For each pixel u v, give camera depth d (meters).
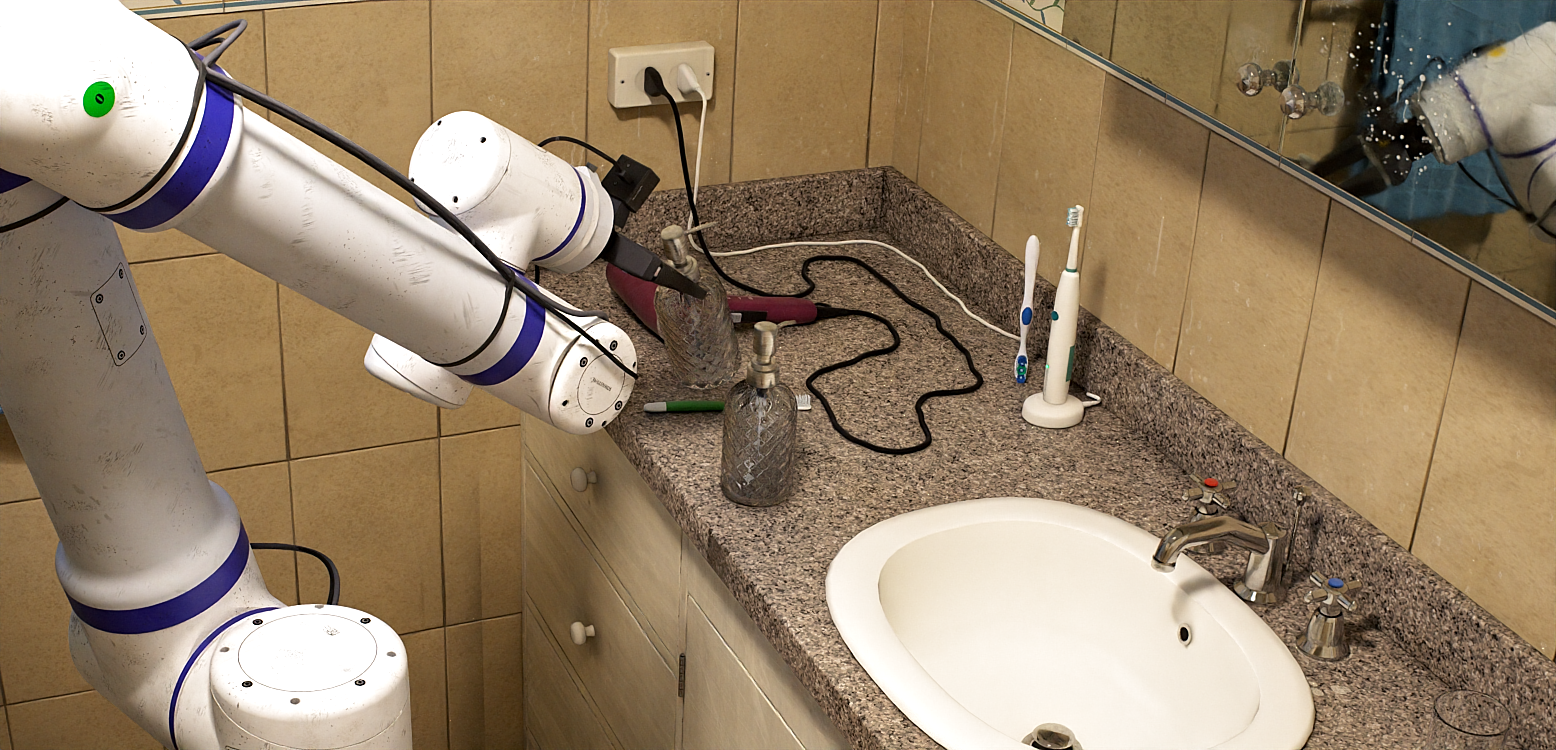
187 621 1.585
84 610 1.579
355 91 2.393
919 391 2.322
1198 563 2.003
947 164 2.611
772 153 2.672
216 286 2.426
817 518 2.048
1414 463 1.854
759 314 2.422
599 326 1.667
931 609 2.043
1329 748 1.727
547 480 2.606
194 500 1.571
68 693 2.580
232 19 2.291
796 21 2.601
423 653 2.787
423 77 2.422
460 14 2.406
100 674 1.663
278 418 2.538
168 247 2.378
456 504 2.704
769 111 2.642
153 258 2.376
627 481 2.305
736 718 2.088
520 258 1.775
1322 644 1.852
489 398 2.655
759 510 2.057
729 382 2.318
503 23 2.434
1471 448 1.779
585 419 1.679
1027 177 2.432
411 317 1.511
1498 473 1.750
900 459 2.171
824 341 2.431
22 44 1.184
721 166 2.648
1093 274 2.326
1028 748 1.694
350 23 2.354
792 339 2.431
